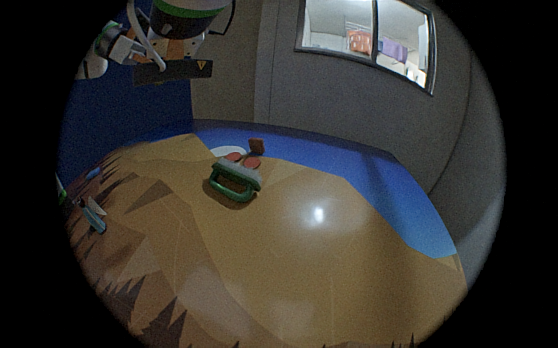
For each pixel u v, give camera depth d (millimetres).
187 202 261
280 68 770
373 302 103
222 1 53
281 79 814
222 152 485
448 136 523
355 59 584
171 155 434
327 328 83
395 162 582
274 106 935
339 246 210
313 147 600
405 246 183
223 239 206
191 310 83
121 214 161
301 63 718
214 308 99
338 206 302
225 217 249
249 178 283
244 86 1265
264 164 437
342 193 344
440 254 123
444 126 513
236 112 1457
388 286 120
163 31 53
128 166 325
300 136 715
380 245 200
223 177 359
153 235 165
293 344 64
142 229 163
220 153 477
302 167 442
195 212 243
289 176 393
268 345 62
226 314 96
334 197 329
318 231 241
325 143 665
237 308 108
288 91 850
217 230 219
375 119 765
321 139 712
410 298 78
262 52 725
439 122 527
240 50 1038
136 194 232
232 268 163
